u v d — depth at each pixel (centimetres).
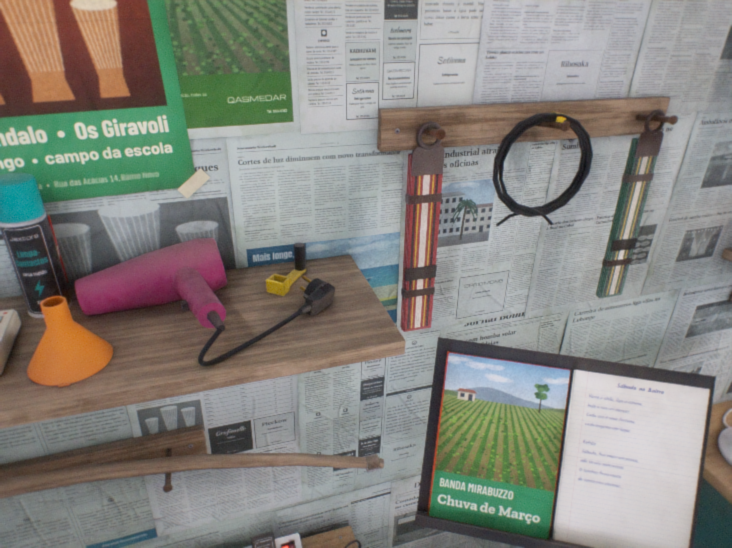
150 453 89.9
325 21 68.0
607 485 89.1
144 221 73.0
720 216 108.7
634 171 88.4
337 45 69.9
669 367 128.5
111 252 73.5
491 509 91.7
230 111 69.6
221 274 69.9
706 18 85.4
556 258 100.1
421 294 85.7
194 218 75.0
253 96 69.6
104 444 87.8
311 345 63.5
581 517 89.8
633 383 88.4
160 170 70.3
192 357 61.0
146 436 89.5
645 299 113.9
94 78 63.0
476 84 78.4
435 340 100.5
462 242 91.5
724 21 86.6
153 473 83.2
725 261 116.0
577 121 79.7
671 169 98.6
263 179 75.4
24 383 56.4
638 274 109.4
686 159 98.3
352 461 95.5
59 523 93.2
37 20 58.7
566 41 79.7
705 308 121.9
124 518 97.4
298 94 71.4
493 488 91.7
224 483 101.0
